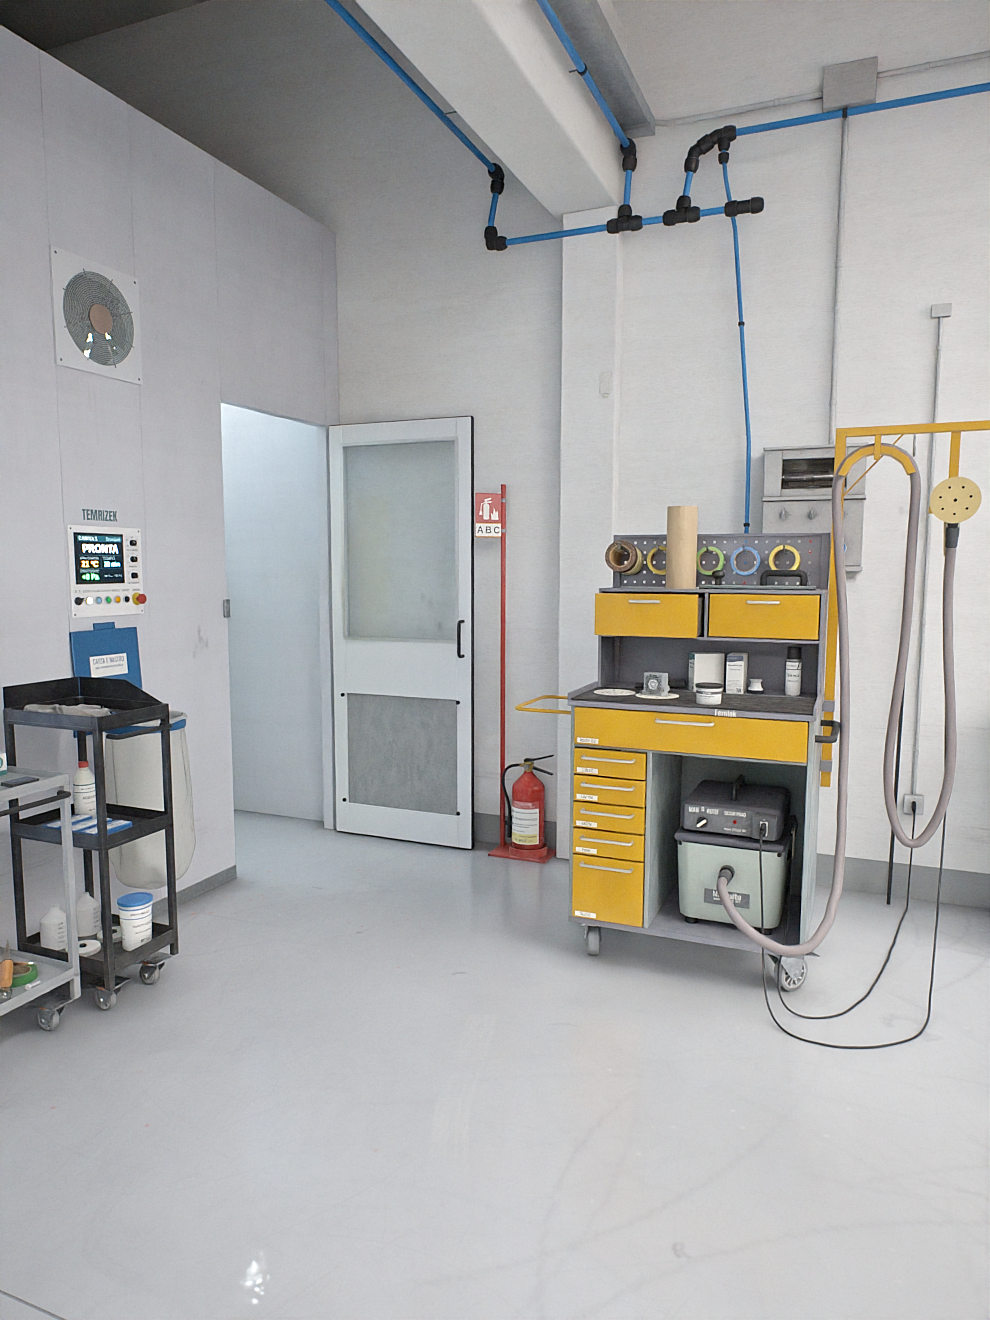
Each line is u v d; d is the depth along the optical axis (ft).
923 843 9.964
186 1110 7.630
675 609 10.250
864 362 12.077
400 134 14.354
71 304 10.132
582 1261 5.984
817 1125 7.446
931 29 11.381
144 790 11.568
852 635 12.494
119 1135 7.294
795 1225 6.316
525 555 14.268
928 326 11.738
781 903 9.945
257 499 16.091
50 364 9.969
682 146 12.699
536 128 10.594
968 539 11.813
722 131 12.090
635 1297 5.691
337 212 14.939
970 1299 5.681
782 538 10.670
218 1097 7.818
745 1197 6.594
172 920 9.854
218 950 10.799
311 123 14.956
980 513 11.728
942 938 11.196
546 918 11.802
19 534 9.707
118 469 10.929
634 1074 8.186
